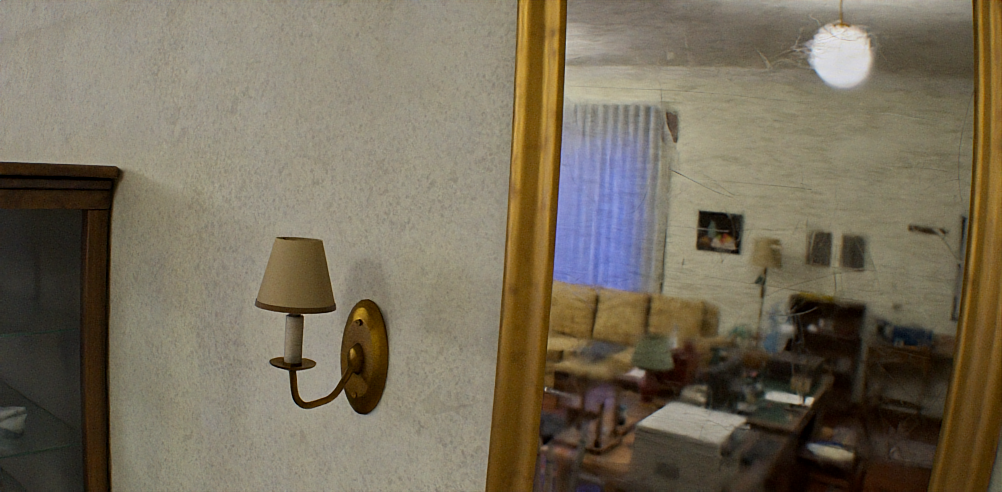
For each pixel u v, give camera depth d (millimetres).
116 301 1579
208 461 1387
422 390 1053
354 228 1123
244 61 1274
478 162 979
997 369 558
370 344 1088
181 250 1410
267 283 971
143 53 1485
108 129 1581
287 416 1236
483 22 963
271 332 1252
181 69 1396
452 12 993
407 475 1076
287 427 1237
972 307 586
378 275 1096
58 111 1746
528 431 919
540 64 882
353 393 1109
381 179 1086
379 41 1078
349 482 1151
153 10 1460
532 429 918
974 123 579
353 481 1146
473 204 987
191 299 1395
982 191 574
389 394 1092
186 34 1385
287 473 1243
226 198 1316
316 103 1164
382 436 1104
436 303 1032
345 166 1130
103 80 1595
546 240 893
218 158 1327
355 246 1123
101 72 1601
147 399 1515
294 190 1203
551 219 889
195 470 1417
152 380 1498
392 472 1094
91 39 1633
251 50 1261
